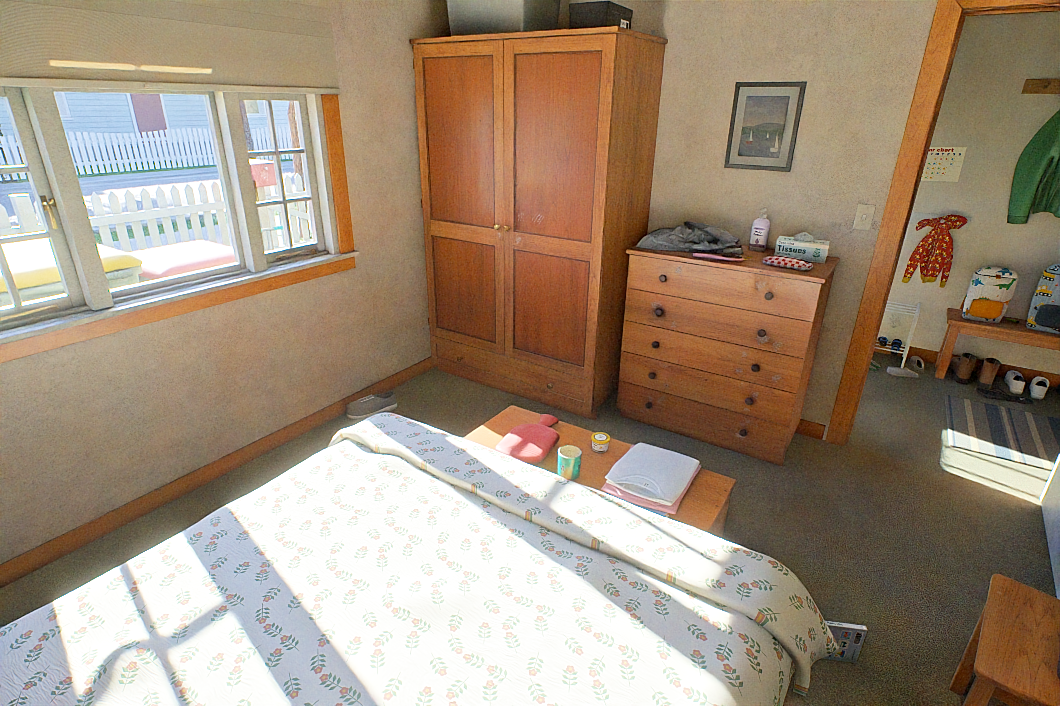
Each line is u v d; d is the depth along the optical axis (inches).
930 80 94.82
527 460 81.80
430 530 63.85
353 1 110.55
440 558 59.82
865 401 140.88
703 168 119.86
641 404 125.56
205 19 88.62
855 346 114.21
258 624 52.02
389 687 46.25
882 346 168.29
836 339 116.39
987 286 142.45
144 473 98.05
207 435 106.05
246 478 109.24
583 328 121.68
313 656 48.90
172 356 97.45
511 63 110.69
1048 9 86.49
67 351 84.61
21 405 81.47
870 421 131.90
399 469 74.07
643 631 51.76
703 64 113.46
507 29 113.70
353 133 117.48
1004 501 105.50
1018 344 150.86
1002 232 145.26
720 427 116.90
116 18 79.26
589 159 108.53
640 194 122.38
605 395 132.12
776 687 49.71
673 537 61.54
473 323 138.74
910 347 164.40
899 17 94.93
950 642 77.45
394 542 61.95
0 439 80.36
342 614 53.00
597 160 107.43
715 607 54.44
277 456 116.13
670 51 116.03
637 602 54.79
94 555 90.36
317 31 104.45
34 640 50.57
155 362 95.37
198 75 89.56
